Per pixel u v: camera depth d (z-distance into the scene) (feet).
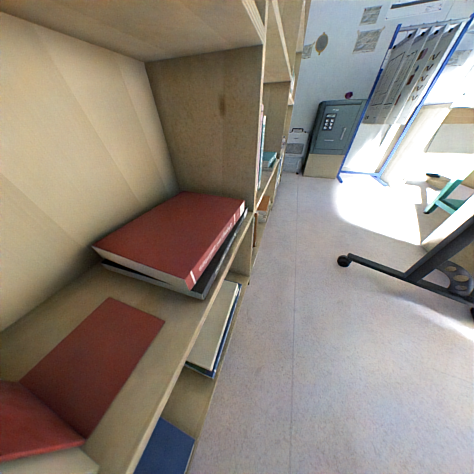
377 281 2.447
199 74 0.993
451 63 4.639
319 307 2.126
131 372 0.563
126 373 0.558
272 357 1.690
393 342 1.786
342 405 1.402
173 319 0.716
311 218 3.996
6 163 0.617
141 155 1.164
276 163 3.127
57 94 0.711
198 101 1.089
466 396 1.436
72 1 0.505
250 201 1.456
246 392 1.477
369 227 3.637
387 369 1.597
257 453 1.208
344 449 1.217
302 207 4.490
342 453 1.202
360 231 3.515
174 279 0.727
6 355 0.614
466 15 4.138
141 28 0.661
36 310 0.759
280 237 3.381
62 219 0.808
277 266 2.723
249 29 0.682
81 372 0.562
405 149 5.169
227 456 1.199
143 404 0.503
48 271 0.795
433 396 1.439
